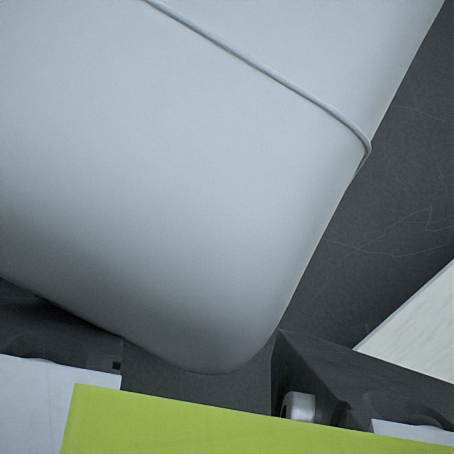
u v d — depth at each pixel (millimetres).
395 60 121
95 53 109
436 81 396
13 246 119
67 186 111
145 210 113
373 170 383
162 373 358
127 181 112
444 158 384
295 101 116
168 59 112
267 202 115
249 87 114
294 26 115
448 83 395
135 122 111
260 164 115
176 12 111
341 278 369
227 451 72
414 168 383
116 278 119
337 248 373
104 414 73
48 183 111
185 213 114
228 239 115
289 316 364
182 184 113
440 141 387
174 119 112
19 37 107
